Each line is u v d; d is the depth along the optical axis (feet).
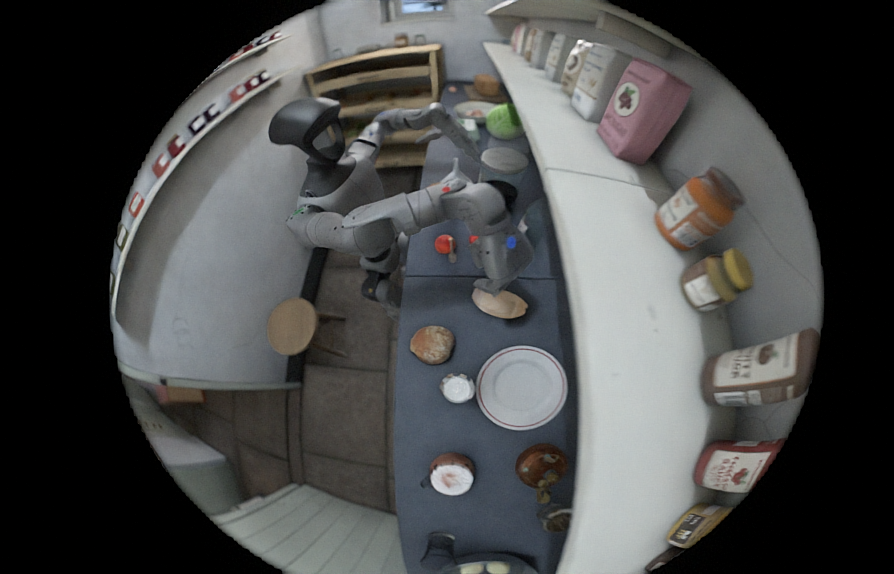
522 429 1.504
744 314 0.544
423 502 1.300
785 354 0.210
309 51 2.058
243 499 2.553
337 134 1.079
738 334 0.568
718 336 0.588
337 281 4.985
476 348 1.784
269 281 3.322
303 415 3.835
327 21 1.466
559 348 1.797
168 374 1.176
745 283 0.401
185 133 0.823
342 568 1.099
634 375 0.545
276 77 1.592
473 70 3.755
